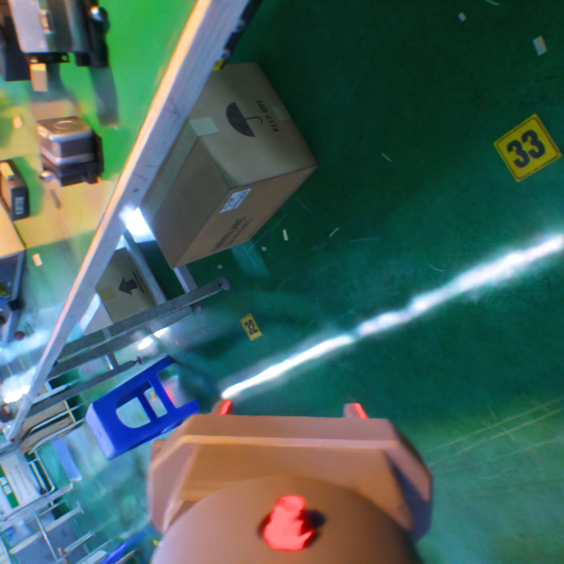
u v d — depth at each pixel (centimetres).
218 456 18.7
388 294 132.8
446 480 140.7
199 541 12.0
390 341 138.2
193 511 13.8
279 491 13.1
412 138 111.5
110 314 218.7
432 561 157.7
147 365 288.8
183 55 35.4
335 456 18.8
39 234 78.7
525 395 112.8
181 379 258.4
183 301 178.1
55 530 797.2
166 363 257.0
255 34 136.0
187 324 230.4
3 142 75.9
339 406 165.8
